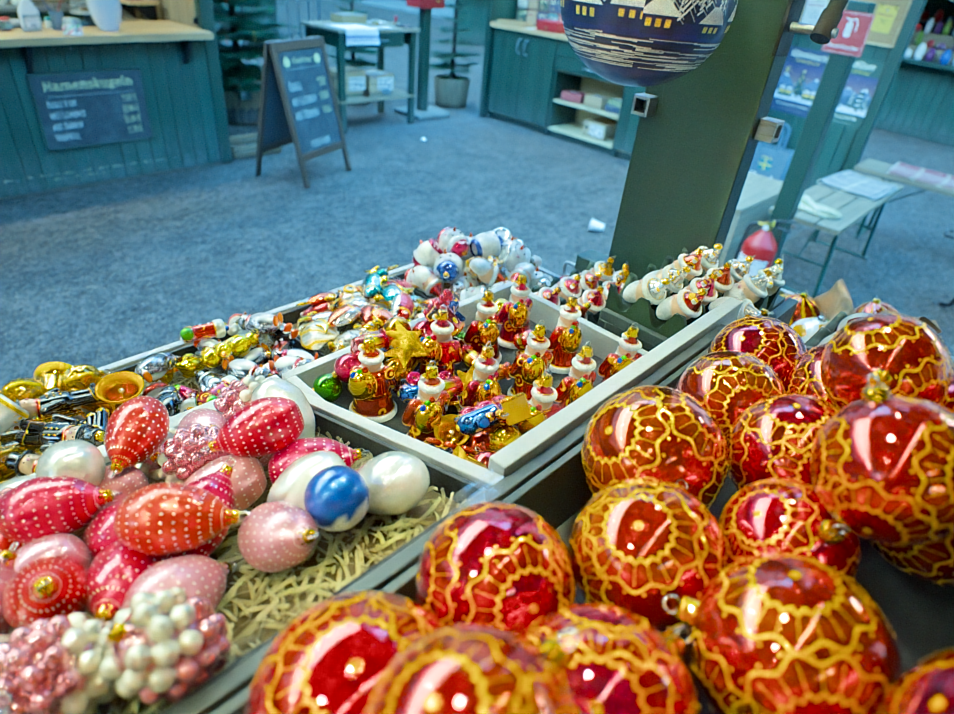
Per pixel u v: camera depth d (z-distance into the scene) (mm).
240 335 691
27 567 258
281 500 327
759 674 186
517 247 879
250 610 281
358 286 881
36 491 304
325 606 207
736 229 3180
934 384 279
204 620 236
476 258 854
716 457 302
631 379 416
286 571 305
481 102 6300
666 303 613
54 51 3384
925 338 283
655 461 295
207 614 247
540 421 481
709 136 724
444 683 141
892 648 187
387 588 267
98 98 3634
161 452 400
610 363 571
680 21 518
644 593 236
